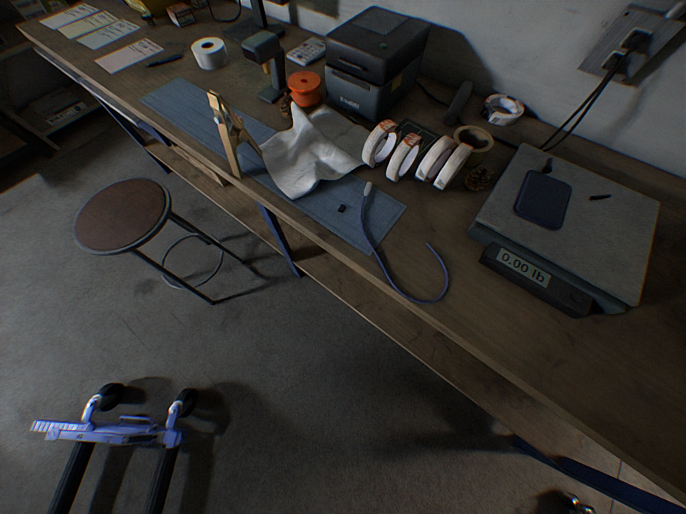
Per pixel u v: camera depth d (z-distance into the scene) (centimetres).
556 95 63.0
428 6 66.0
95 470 103.8
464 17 63.1
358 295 112.1
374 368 120.7
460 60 70.6
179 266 146.4
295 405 114.1
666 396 38.4
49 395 116.6
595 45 52.0
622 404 38.0
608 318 44.0
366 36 58.4
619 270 43.0
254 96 74.6
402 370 120.2
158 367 121.8
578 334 42.8
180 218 96.3
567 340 42.4
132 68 82.6
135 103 73.8
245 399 115.3
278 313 133.3
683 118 52.4
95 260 148.8
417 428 109.6
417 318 107.2
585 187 51.5
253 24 92.8
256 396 115.8
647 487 99.3
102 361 123.2
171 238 155.2
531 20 56.1
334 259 120.3
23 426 111.0
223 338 127.8
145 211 84.8
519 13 56.5
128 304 136.3
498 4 57.5
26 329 130.6
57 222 161.6
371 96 62.2
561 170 53.7
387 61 54.4
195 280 142.3
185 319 132.3
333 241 51.7
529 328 43.4
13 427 110.9
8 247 153.5
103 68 82.9
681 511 54.8
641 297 45.6
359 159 61.0
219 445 107.5
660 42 45.0
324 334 128.2
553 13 53.2
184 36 92.1
